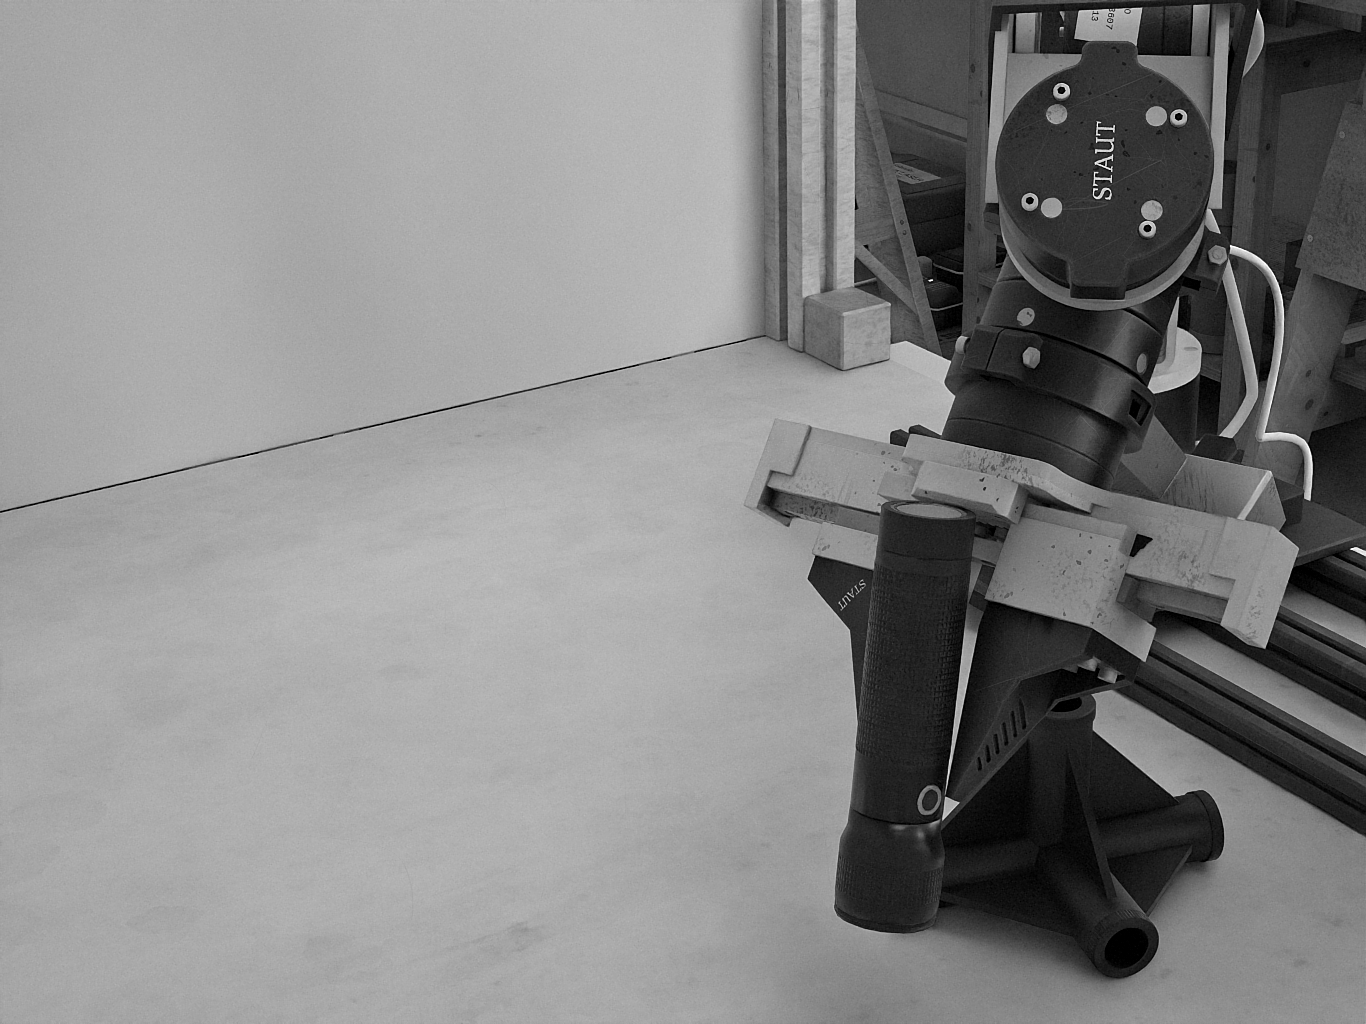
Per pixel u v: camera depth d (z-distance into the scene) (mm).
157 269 1230
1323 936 848
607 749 985
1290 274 3519
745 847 912
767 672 1045
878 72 4706
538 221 1341
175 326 1246
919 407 1335
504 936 860
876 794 725
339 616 1106
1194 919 860
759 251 1429
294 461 1283
